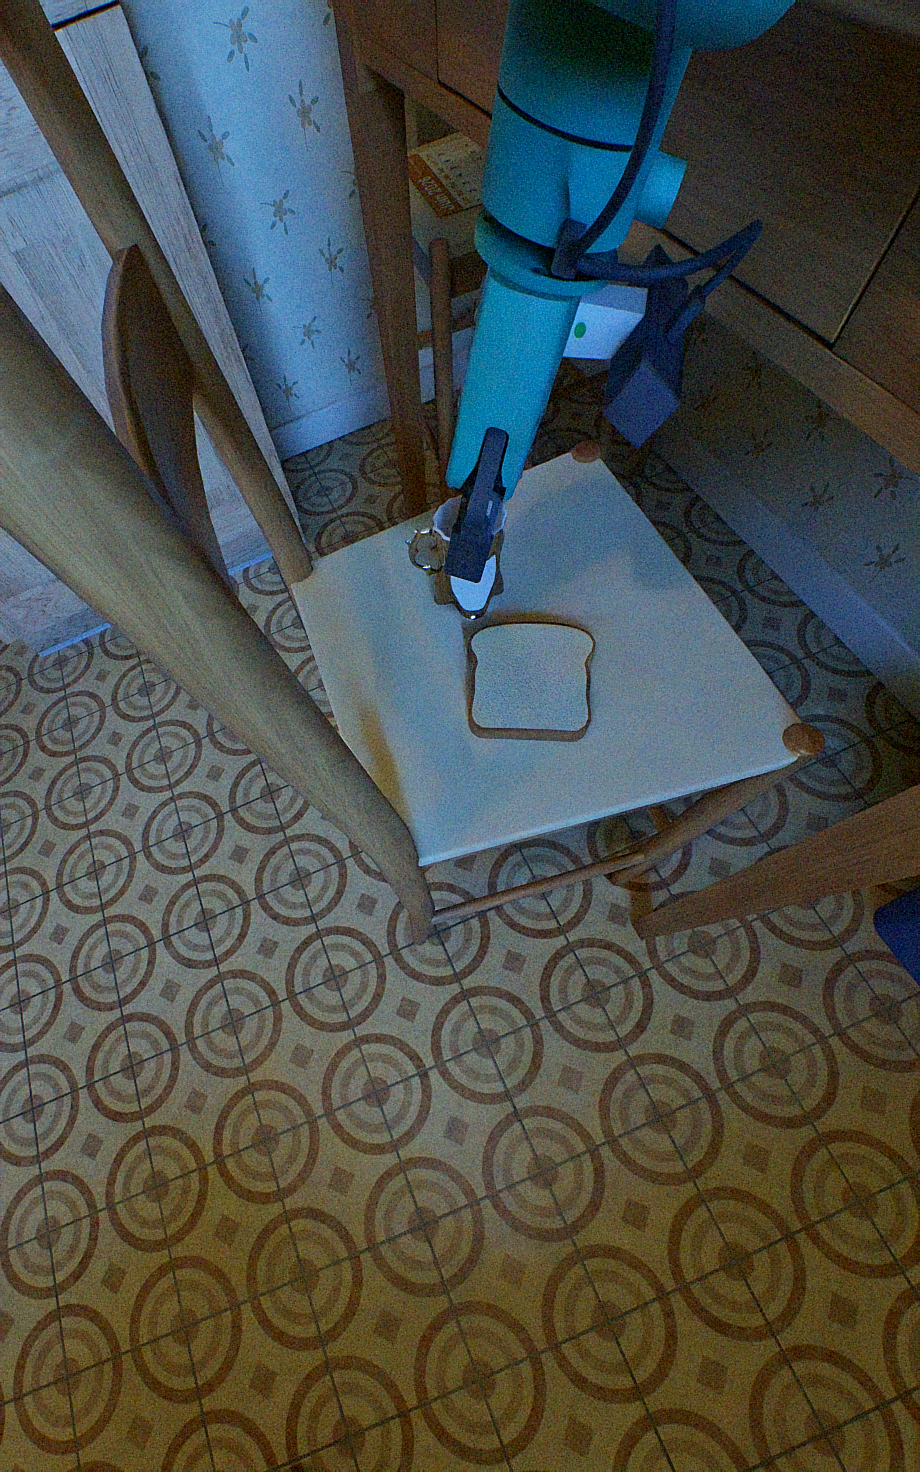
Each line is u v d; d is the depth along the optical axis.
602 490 0.445
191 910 0.856
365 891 0.827
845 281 0.202
